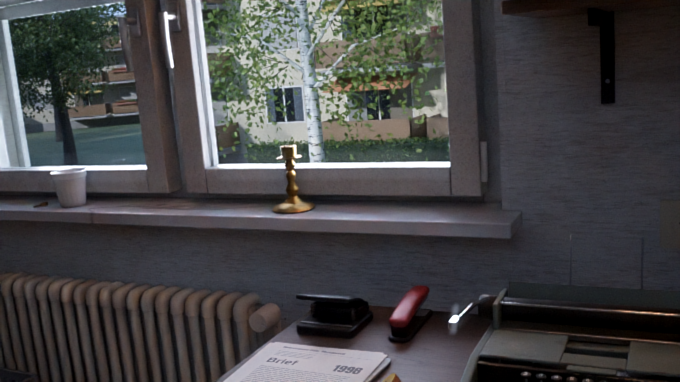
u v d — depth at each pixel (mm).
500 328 1045
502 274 1418
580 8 1006
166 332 1690
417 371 1100
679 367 860
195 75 1655
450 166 1428
